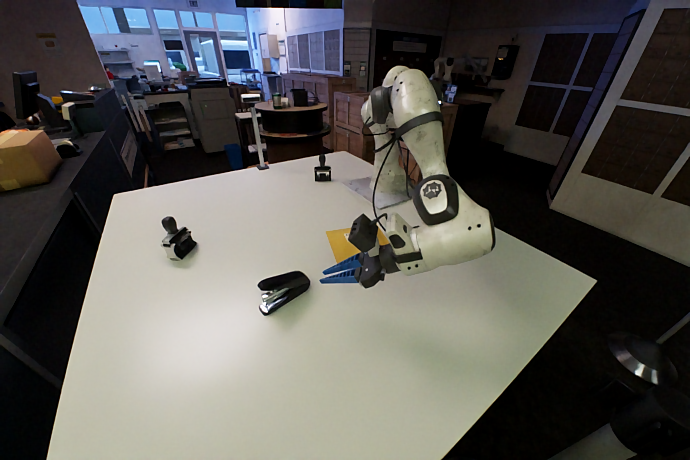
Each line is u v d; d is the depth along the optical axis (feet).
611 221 8.004
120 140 6.641
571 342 4.843
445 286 2.341
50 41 12.696
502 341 1.880
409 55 15.745
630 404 1.266
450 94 11.517
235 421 1.425
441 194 1.481
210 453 1.298
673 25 5.781
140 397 1.505
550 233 8.042
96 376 1.592
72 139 4.996
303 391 1.572
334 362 1.732
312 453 1.315
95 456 1.255
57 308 2.373
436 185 1.523
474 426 3.688
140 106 12.684
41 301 2.195
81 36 13.257
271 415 1.457
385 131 3.408
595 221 8.370
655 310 5.489
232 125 13.295
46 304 2.244
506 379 1.648
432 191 1.521
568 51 11.664
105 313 1.998
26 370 1.683
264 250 2.722
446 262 1.479
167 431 1.369
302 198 3.740
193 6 23.041
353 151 12.506
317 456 1.305
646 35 6.205
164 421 1.408
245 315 2.031
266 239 2.886
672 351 4.651
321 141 7.720
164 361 1.698
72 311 2.584
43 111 5.340
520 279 2.431
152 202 3.553
